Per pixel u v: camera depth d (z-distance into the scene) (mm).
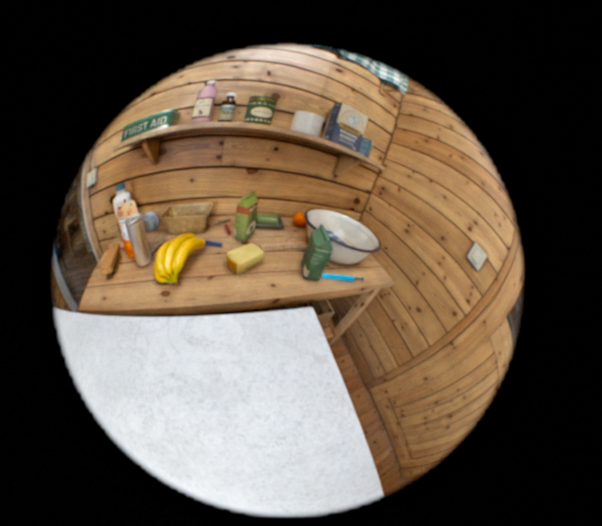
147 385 140
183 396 152
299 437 149
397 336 762
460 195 353
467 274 402
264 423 157
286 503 56
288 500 63
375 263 701
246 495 63
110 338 154
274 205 762
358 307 768
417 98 230
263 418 161
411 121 399
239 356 216
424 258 602
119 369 132
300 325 276
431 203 511
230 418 151
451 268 472
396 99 353
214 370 192
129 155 309
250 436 140
